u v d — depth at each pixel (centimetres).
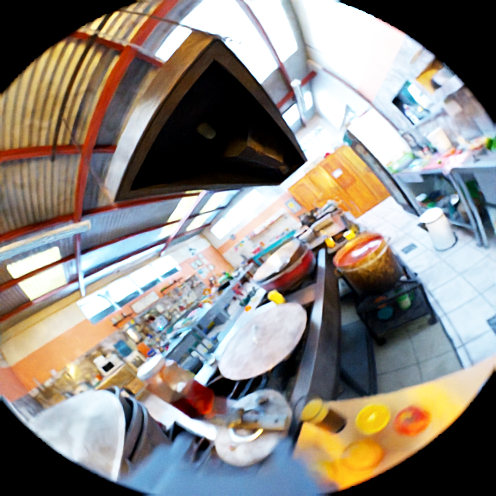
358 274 102.0
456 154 67.7
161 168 104.5
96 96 83.1
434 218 112.6
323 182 422.3
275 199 553.8
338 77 155.6
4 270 115.7
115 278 402.5
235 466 33.7
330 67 151.3
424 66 34.7
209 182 124.8
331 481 9.3
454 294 78.4
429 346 68.5
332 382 52.5
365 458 9.8
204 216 578.9
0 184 67.6
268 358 64.5
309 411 24.8
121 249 345.0
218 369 92.6
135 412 30.8
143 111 43.2
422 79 48.5
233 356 82.1
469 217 78.3
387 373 77.6
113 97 94.8
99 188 174.5
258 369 61.7
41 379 156.1
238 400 56.7
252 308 154.2
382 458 9.3
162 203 320.6
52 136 82.2
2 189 71.8
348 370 95.4
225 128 117.0
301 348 91.9
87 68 56.0
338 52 107.4
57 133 76.3
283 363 85.8
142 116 44.2
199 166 144.0
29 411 77.8
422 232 167.2
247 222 629.8
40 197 114.9
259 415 40.7
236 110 107.4
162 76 35.3
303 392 43.7
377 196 372.3
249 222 626.4
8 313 148.7
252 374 60.8
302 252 132.5
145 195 80.5
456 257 97.3
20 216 105.4
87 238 227.3
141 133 46.3
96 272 317.4
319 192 437.2
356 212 413.2
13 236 104.7
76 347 247.7
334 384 55.6
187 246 642.0
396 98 117.9
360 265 98.1
